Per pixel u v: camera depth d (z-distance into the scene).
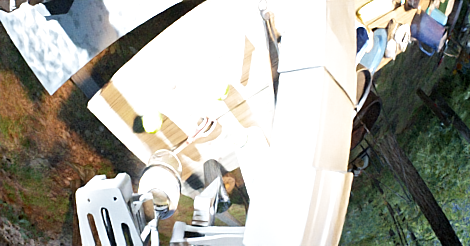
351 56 0.068
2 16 0.202
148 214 0.150
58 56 0.346
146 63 0.372
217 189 0.243
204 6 0.343
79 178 1.477
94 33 0.364
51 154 1.178
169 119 0.488
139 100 0.420
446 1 0.472
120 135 0.460
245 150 0.577
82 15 0.325
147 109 0.444
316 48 0.052
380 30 0.500
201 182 0.732
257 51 0.448
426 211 2.624
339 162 0.064
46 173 1.269
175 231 0.163
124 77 0.370
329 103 0.054
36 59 0.315
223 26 0.382
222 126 0.573
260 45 0.440
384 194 4.598
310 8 0.057
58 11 0.283
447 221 2.107
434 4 0.478
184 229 0.166
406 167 3.324
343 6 0.062
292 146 0.057
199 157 0.629
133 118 0.444
